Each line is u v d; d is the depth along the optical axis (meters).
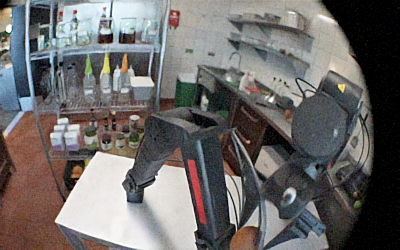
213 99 3.342
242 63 2.637
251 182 0.235
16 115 2.703
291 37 1.557
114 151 1.692
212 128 0.275
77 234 0.494
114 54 2.245
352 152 0.985
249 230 0.220
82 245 0.614
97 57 2.212
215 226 0.290
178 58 3.123
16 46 2.093
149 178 0.489
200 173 0.277
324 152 0.123
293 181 0.143
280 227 0.533
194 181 0.296
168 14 0.855
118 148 1.385
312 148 0.134
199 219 0.313
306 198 0.125
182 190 0.663
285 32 1.626
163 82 3.345
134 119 1.557
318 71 1.305
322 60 1.217
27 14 0.636
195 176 0.291
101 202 0.575
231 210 0.601
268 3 1.731
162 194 0.639
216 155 0.287
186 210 0.591
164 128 0.291
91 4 1.754
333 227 1.079
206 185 0.277
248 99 1.724
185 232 0.521
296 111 0.151
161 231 0.517
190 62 3.206
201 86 3.288
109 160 0.749
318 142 0.130
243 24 2.404
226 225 0.308
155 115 0.310
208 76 2.620
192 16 2.684
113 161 0.747
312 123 0.136
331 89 0.156
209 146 0.277
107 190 0.621
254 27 2.170
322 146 0.126
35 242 1.108
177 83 3.234
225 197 0.302
